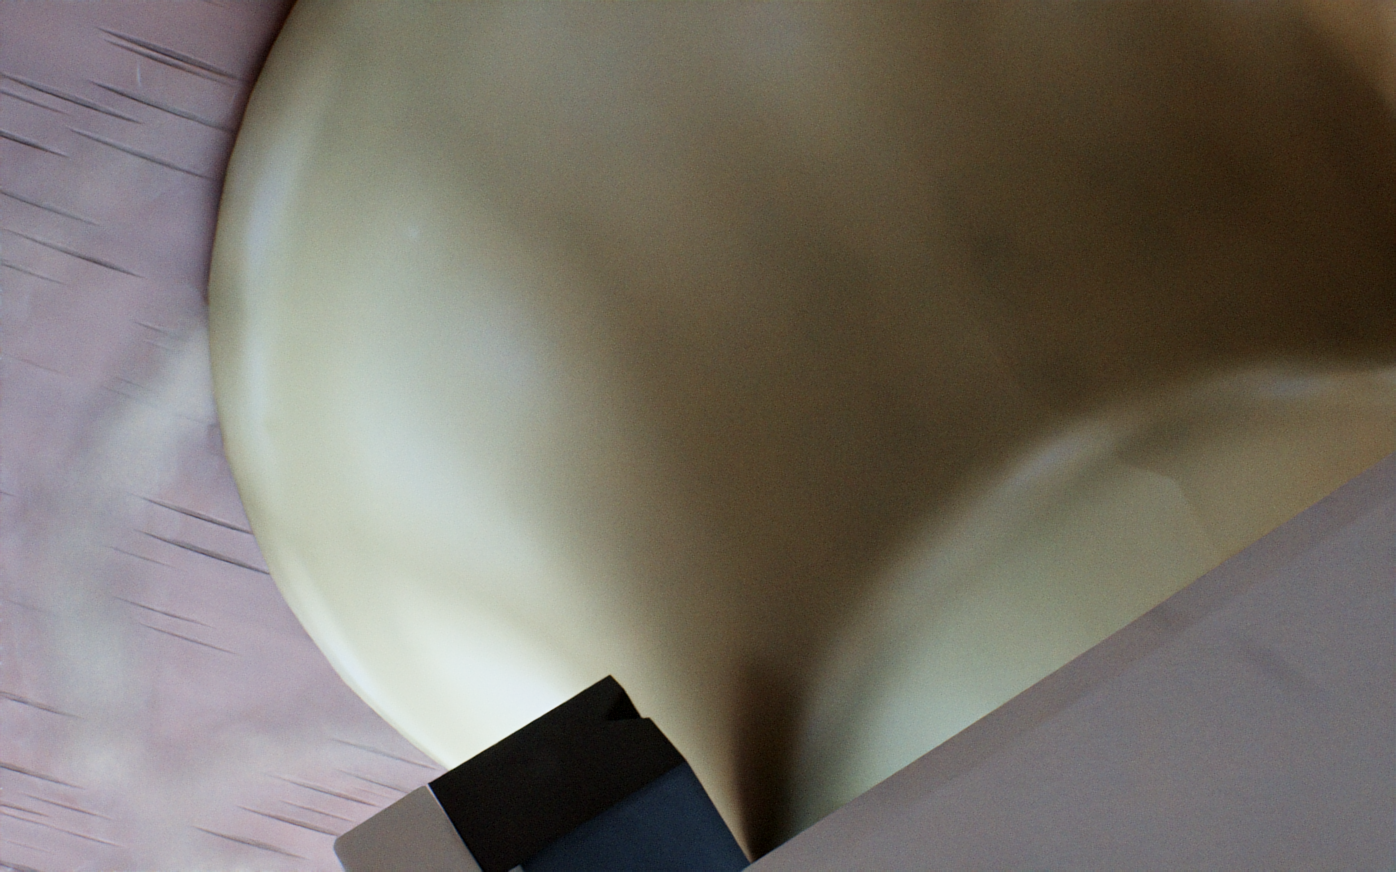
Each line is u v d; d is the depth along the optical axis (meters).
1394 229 0.172
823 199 0.175
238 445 0.205
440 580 0.199
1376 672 0.107
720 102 0.181
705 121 0.181
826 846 0.116
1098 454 0.158
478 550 0.194
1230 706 0.110
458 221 0.189
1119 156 0.172
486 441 0.190
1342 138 0.177
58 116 0.196
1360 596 0.112
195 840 0.223
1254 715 0.108
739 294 0.176
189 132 0.199
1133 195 0.170
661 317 0.179
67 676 0.215
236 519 0.212
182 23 0.195
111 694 0.216
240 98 0.198
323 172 0.193
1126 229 0.168
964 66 0.177
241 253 0.198
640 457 0.179
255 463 0.204
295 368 0.198
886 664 0.160
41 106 0.196
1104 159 0.172
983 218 0.170
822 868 0.114
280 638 0.217
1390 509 0.116
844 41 0.180
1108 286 0.165
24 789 0.218
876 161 0.175
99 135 0.198
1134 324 0.163
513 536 0.191
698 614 0.173
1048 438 0.159
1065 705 0.115
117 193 0.200
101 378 0.205
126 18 0.195
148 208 0.200
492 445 0.190
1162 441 0.158
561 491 0.185
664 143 0.182
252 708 0.219
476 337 0.189
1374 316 0.164
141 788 0.220
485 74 0.188
